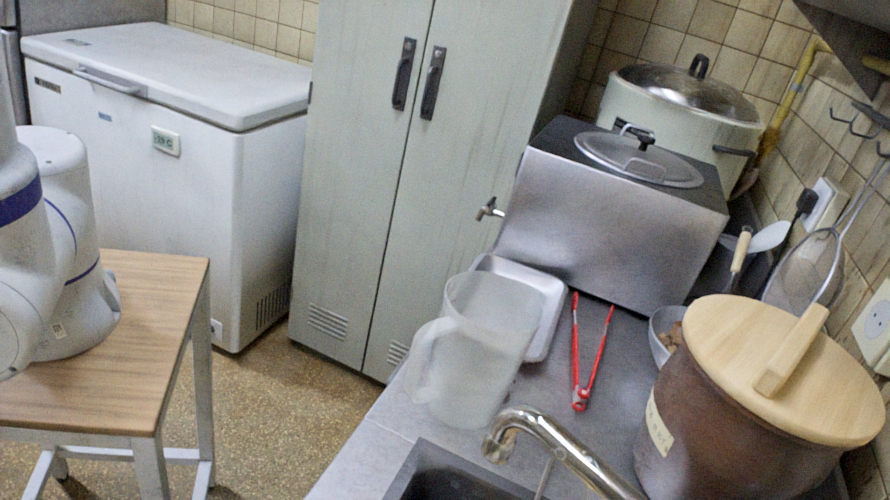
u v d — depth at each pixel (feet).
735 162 3.730
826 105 3.536
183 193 4.788
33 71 4.978
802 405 1.497
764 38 4.277
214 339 5.514
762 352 1.703
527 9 3.484
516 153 3.927
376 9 3.887
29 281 1.631
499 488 1.900
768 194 4.185
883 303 1.874
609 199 2.823
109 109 4.738
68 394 2.164
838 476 1.755
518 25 3.549
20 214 1.553
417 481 1.911
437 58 3.838
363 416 5.343
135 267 2.987
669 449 1.790
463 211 4.301
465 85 3.866
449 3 3.665
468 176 4.156
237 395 5.230
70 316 2.291
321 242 5.036
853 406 1.540
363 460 1.886
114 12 5.845
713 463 1.637
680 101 3.558
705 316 1.828
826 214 2.785
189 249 5.076
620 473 2.064
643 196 2.746
